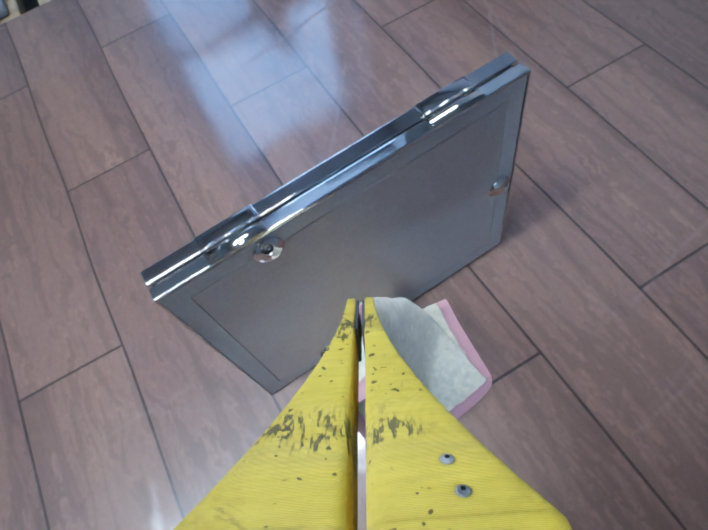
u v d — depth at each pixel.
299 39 0.486
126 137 0.459
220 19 0.516
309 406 0.120
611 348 0.318
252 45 0.492
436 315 0.337
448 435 0.103
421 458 0.097
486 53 0.444
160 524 0.308
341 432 0.108
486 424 0.308
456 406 0.310
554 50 0.435
